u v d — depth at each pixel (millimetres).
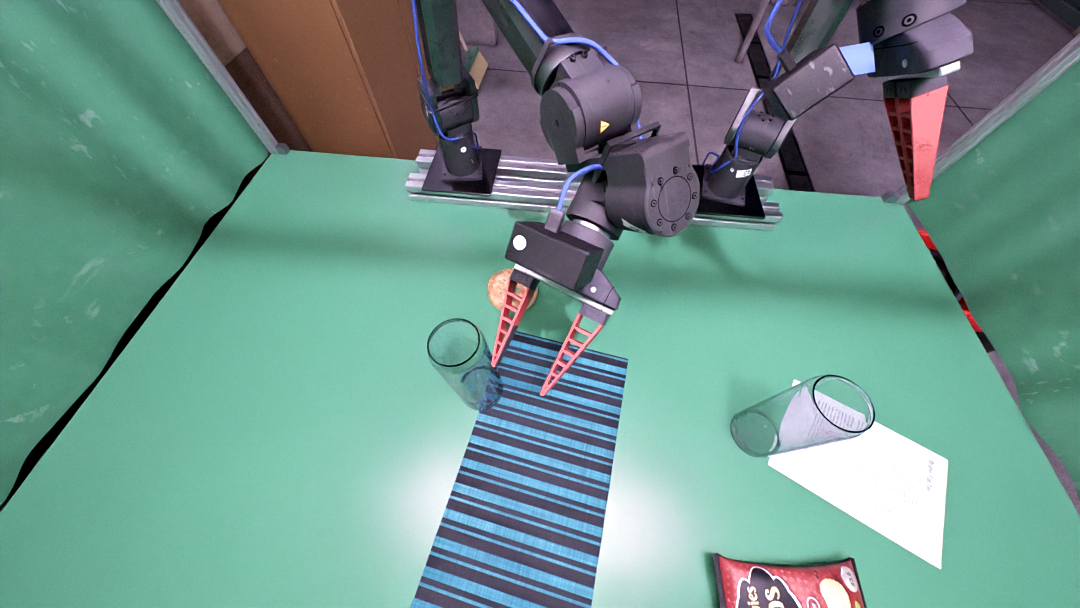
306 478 482
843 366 569
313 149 1580
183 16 599
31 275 479
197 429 513
